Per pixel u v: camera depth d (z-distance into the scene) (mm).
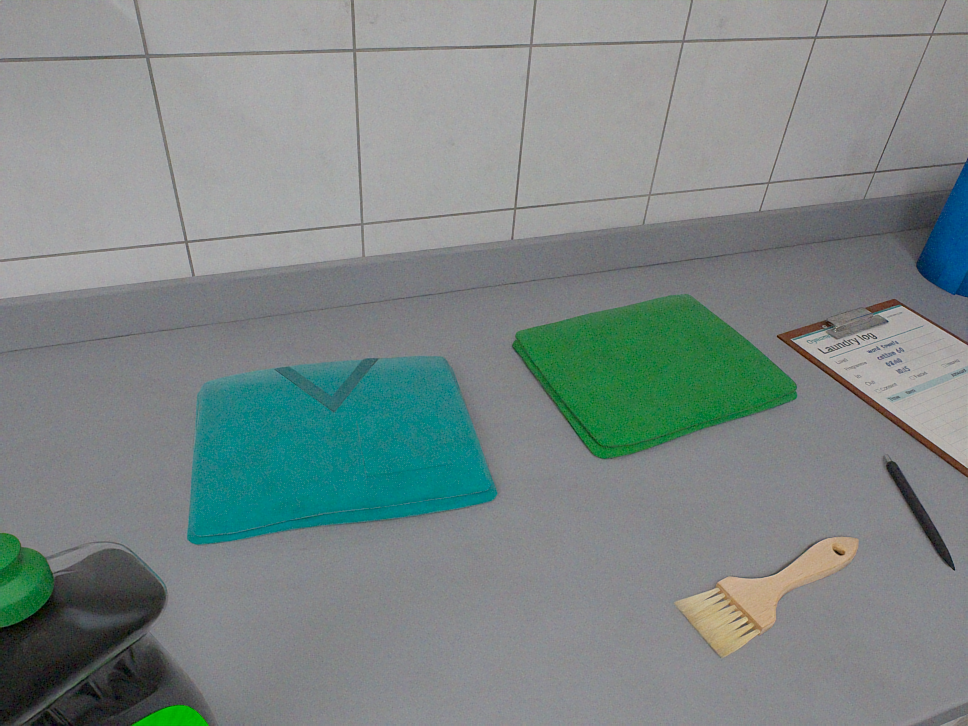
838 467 744
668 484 710
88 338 825
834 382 858
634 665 557
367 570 609
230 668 534
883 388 847
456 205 909
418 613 580
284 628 562
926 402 832
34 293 796
